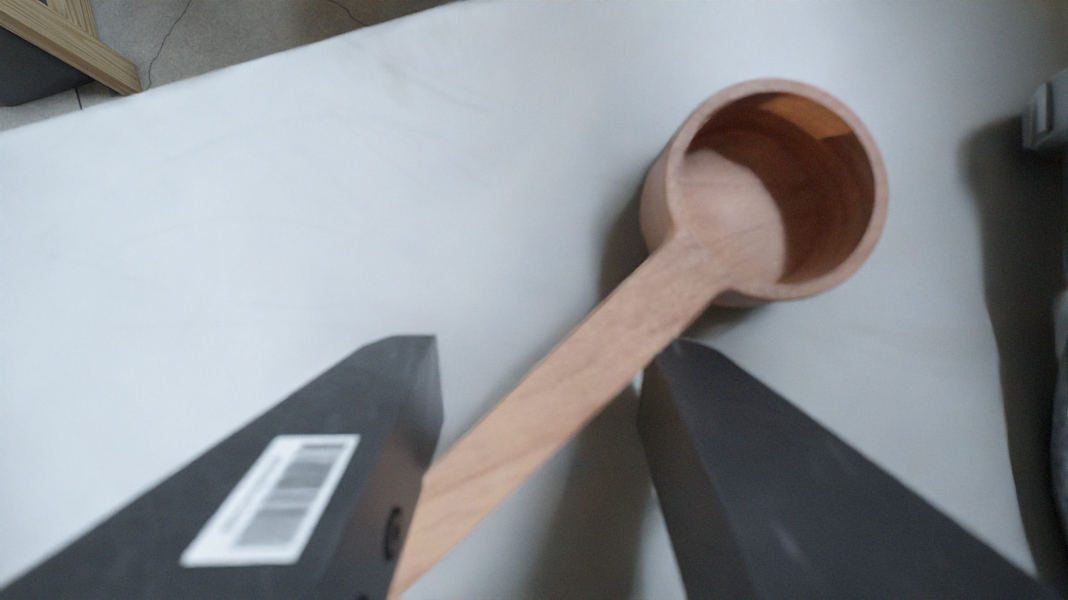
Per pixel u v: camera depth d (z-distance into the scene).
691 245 0.093
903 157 0.122
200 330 0.114
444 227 0.118
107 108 0.118
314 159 0.118
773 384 0.117
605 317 0.092
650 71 0.122
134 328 0.114
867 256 0.094
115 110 0.118
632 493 0.114
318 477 0.059
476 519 0.088
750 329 0.118
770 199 0.114
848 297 0.119
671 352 0.092
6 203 0.115
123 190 0.116
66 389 0.112
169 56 1.128
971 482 0.117
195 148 0.117
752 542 0.052
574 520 0.113
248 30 1.137
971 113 0.123
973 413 0.118
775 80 0.096
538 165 0.119
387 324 0.116
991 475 0.117
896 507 0.057
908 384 0.118
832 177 0.108
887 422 0.117
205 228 0.116
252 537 0.051
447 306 0.116
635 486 0.114
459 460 0.089
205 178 0.117
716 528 0.058
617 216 0.119
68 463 0.111
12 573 0.109
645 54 0.122
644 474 0.115
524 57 0.121
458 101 0.120
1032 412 0.118
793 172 0.115
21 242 0.115
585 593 0.112
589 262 0.118
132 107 0.118
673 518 0.076
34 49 0.980
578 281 0.118
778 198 0.115
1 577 0.109
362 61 0.120
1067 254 0.110
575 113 0.121
